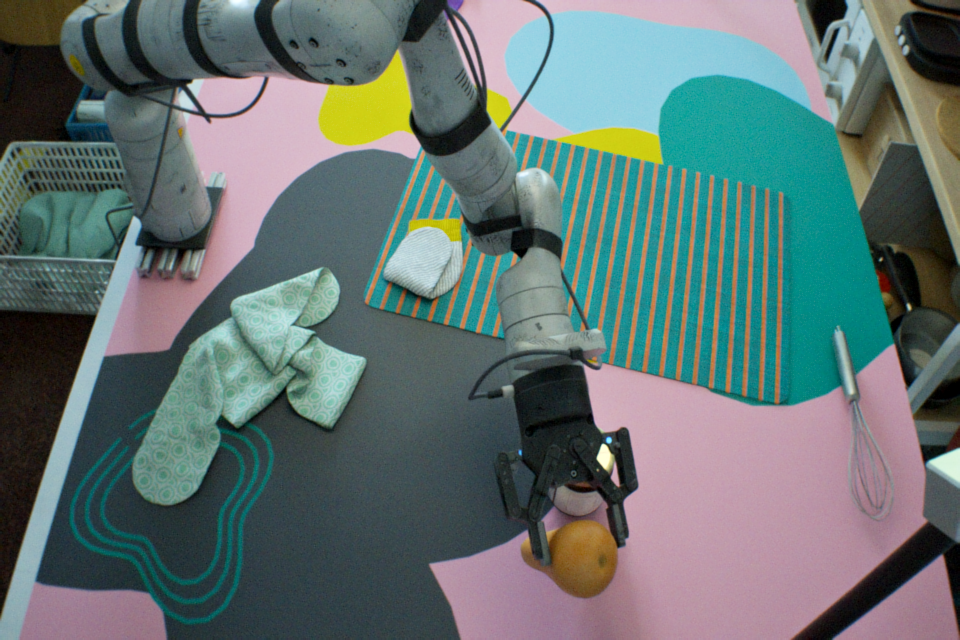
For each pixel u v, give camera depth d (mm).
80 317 2009
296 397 961
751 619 840
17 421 1836
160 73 741
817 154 1239
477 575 858
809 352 1032
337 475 914
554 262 812
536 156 1202
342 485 907
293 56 587
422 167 1180
